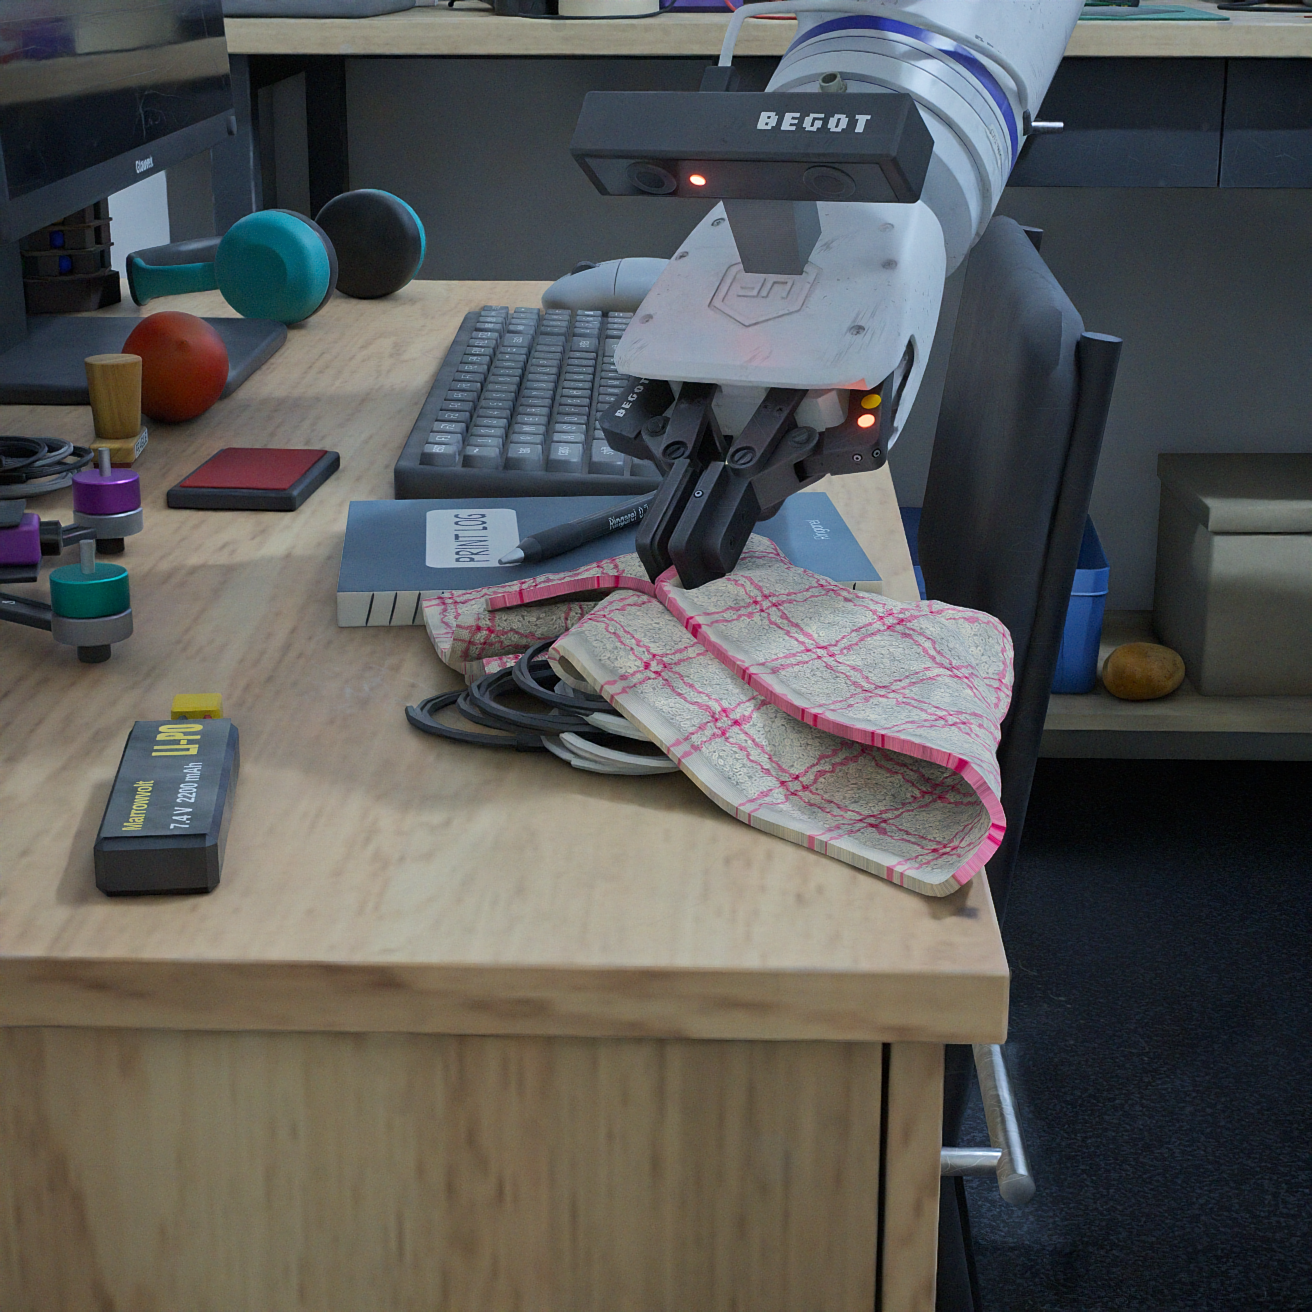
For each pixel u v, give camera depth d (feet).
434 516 3.434
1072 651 8.463
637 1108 2.188
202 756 2.439
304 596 3.212
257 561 3.379
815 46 3.045
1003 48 3.068
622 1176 2.209
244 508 3.650
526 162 9.270
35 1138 2.220
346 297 5.577
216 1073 2.194
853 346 2.768
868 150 2.664
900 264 2.848
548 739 2.603
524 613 2.763
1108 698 8.492
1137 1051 7.350
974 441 4.136
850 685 2.537
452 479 3.638
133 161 4.557
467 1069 2.183
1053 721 8.348
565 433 3.853
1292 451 9.487
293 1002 2.134
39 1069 2.199
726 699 2.528
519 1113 2.194
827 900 2.246
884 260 2.854
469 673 2.792
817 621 2.646
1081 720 8.343
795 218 2.825
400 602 3.073
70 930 2.179
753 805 2.430
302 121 9.256
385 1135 2.206
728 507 2.750
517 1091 2.188
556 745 2.587
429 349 4.945
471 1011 2.130
